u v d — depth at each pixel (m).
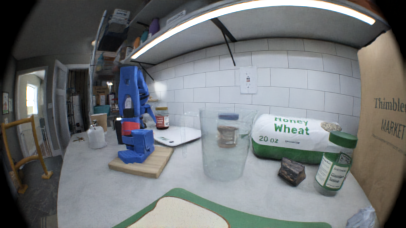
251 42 0.403
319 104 0.297
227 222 0.108
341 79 0.221
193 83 0.599
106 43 0.861
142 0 0.841
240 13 0.252
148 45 0.437
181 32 0.380
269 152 0.290
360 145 0.116
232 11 0.236
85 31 0.923
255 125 0.324
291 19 0.212
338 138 0.114
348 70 0.190
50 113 1.071
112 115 0.733
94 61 0.498
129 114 0.290
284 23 0.245
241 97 0.473
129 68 0.262
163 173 0.246
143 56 0.588
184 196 0.170
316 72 0.283
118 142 0.380
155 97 0.808
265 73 0.400
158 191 0.186
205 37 0.429
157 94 0.790
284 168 0.197
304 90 0.326
